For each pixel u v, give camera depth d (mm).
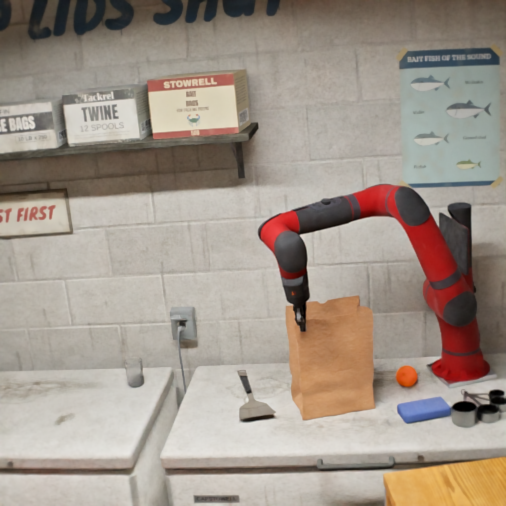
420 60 2759
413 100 2804
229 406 2746
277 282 3069
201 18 2794
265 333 3139
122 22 2824
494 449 2341
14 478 2560
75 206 3059
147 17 2813
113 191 3025
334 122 2859
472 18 2696
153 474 2730
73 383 3035
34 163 3025
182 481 2491
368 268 3019
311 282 3055
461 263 2615
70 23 2845
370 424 2535
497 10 2678
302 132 2884
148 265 3103
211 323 3151
